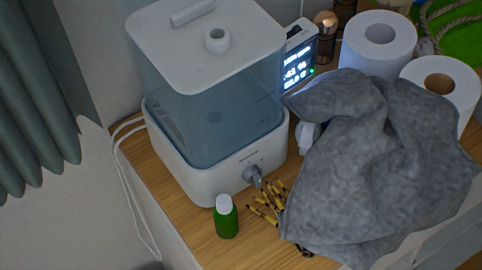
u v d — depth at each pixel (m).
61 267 1.147
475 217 1.318
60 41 0.660
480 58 0.975
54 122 0.663
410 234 0.912
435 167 0.817
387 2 0.932
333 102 0.786
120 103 0.916
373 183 0.778
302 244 0.775
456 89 0.815
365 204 0.758
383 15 0.917
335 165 0.755
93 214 1.085
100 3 0.762
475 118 0.906
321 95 0.801
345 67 0.876
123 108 0.928
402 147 0.780
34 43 0.619
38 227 1.015
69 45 0.651
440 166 0.820
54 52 0.684
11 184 0.685
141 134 0.922
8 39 0.556
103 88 0.871
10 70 0.588
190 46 0.668
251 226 0.818
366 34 0.917
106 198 1.073
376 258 0.789
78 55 0.800
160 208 0.931
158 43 0.673
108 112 0.914
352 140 0.749
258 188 0.853
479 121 0.901
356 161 0.745
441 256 1.546
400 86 0.817
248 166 0.801
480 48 0.987
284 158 0.855
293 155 0.884
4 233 0.974
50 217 1.015
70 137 0.698
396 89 0.819
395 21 0.908
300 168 0.870
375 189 0.781
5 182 0.684
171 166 0.834
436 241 1.288
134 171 0.978
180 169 0.788
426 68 0.839
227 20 0.690
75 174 0.973
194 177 0.762
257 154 0.792
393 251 0.852
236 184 0.817
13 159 0.676
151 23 0.693
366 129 0.742
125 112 0.937
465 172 0.824
